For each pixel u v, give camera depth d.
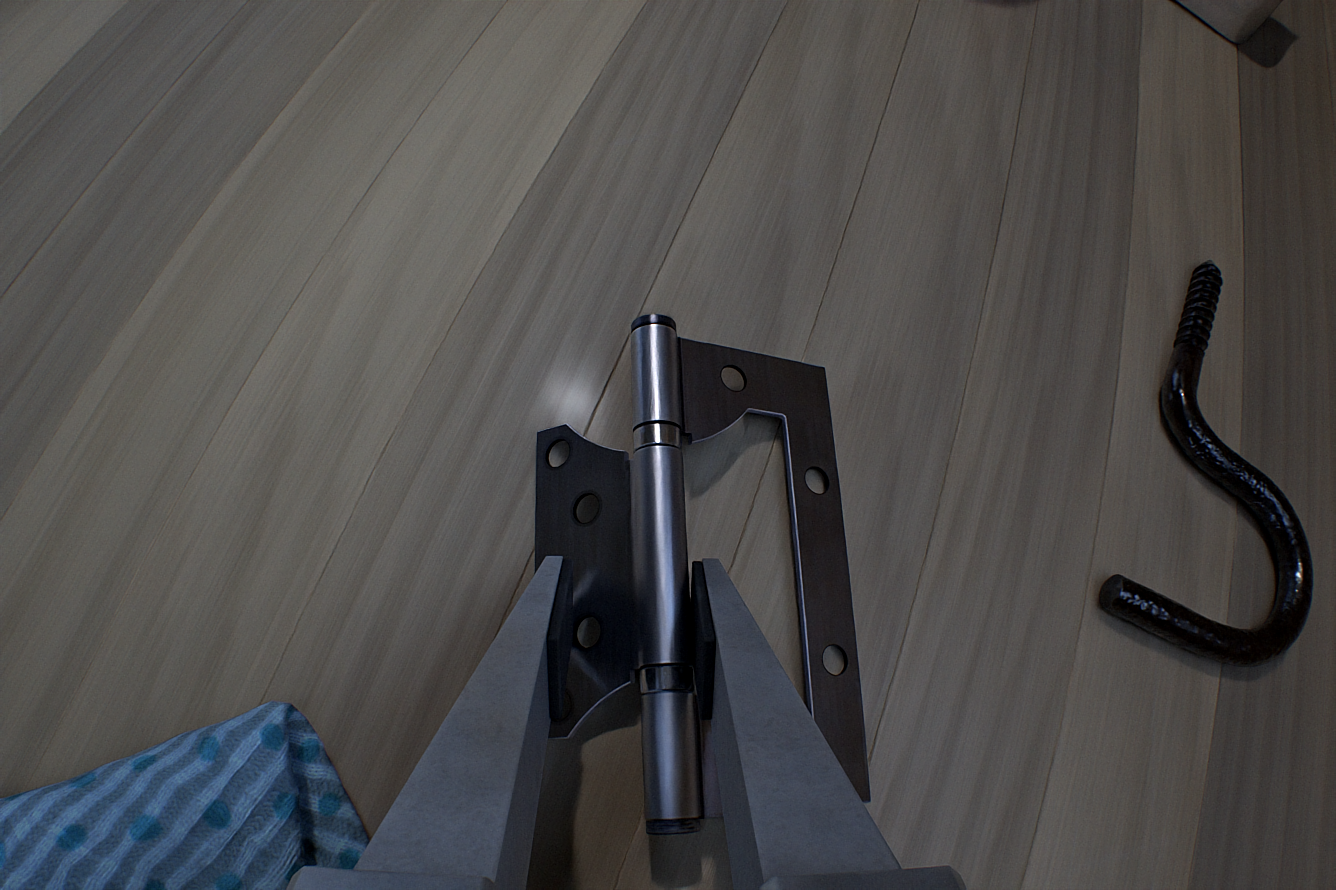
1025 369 0.203
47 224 0.196
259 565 0.169
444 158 0.212
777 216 0.214
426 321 0.194
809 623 0.168
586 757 0.161
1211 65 0.261
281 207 0.203
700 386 0.177
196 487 0.173
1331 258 0.232
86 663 0.157
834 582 0.175
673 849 0.155
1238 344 0.214
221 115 0.214
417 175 0.210
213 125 0.212
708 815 0.144
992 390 0.200
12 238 0.194
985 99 0.239
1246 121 0.252
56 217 0.197
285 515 0.173
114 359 0.183
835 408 0.194
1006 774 0.165
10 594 0.160
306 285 0.195
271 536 0.171
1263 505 0.187
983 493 0.189
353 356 0.189
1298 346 0.216
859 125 0.229
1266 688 0.177
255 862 0.132
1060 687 0.173
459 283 0.198
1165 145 0.241
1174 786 0.167
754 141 0.223
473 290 0.198
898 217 0.217
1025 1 0.262
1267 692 0.176
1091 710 0.172
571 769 0.159
